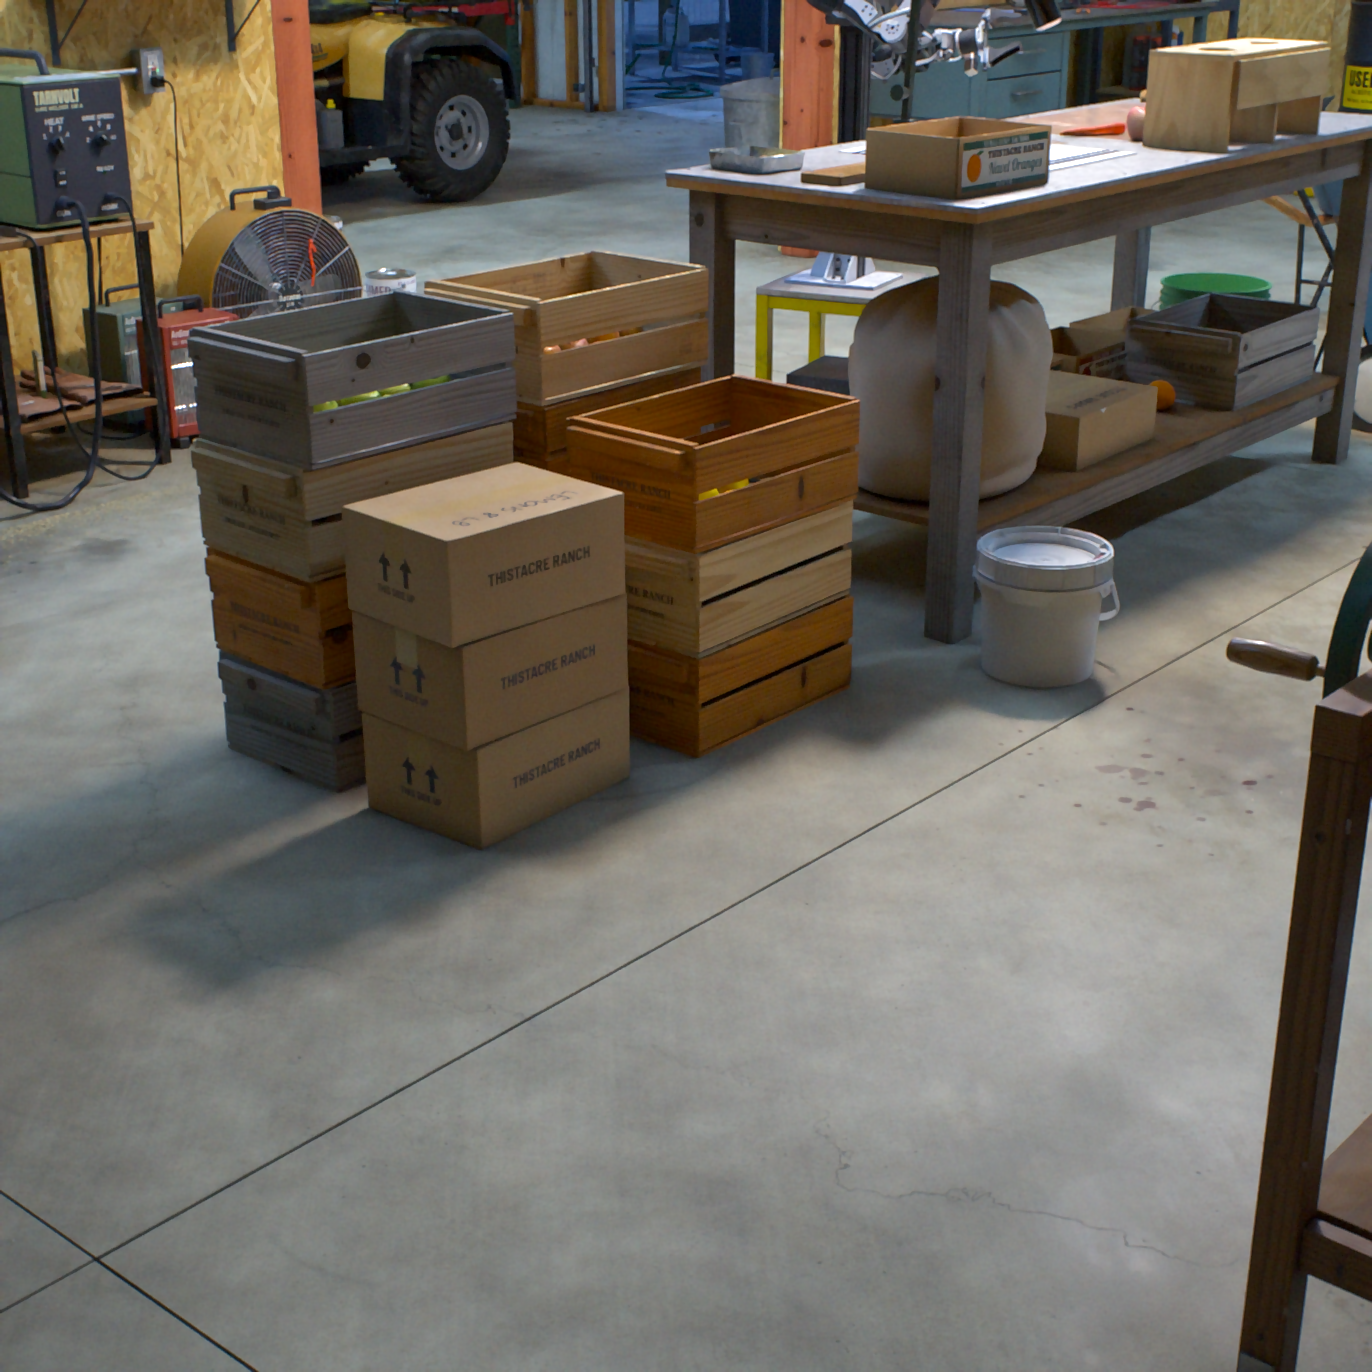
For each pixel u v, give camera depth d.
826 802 3.375
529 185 10.093
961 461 3.926
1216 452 4.805
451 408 3.391
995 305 4.090
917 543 4.681
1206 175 4.440
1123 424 4.517
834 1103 2.548
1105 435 4.461
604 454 3.458
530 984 2.823
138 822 3.309
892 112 8.008
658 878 3.121
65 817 3.327
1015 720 3.701
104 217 5.049
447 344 3.350
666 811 3.344
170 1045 2.678
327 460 3.231
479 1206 2.353
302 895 3.071
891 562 4.552
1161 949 2.912
